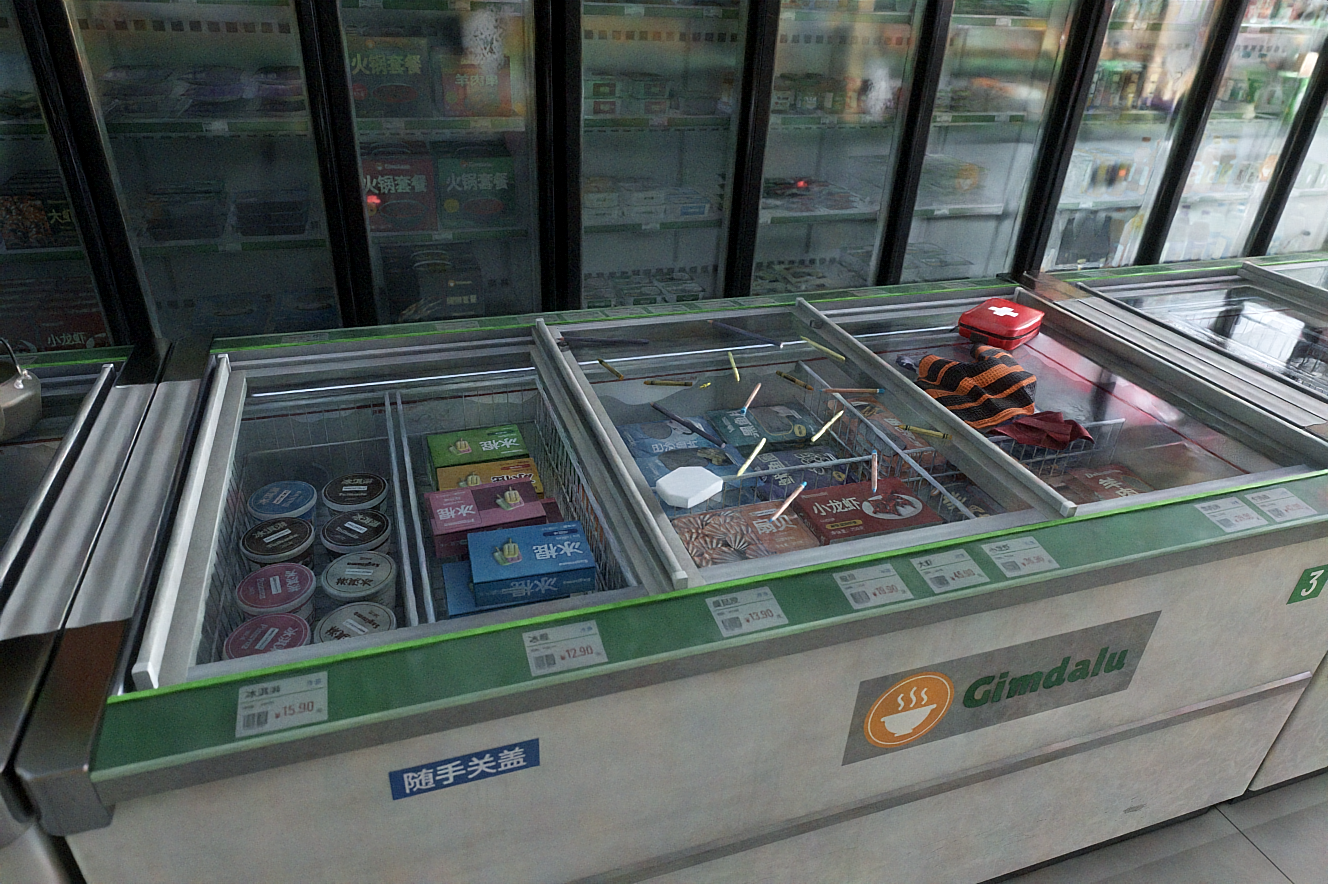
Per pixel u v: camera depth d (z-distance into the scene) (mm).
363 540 1318
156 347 1470
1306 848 1659
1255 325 2257
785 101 2789
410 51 2366
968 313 1748
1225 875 1601
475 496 1332
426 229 2611
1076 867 1602
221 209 2478
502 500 1325
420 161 2510
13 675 814
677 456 1561
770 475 1590
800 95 2814
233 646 1109
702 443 1673
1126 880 1583
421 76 2406
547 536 1249
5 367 1313
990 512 1491
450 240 2618
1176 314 2099
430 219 2600
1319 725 1600
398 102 2418
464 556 1281
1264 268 2138
